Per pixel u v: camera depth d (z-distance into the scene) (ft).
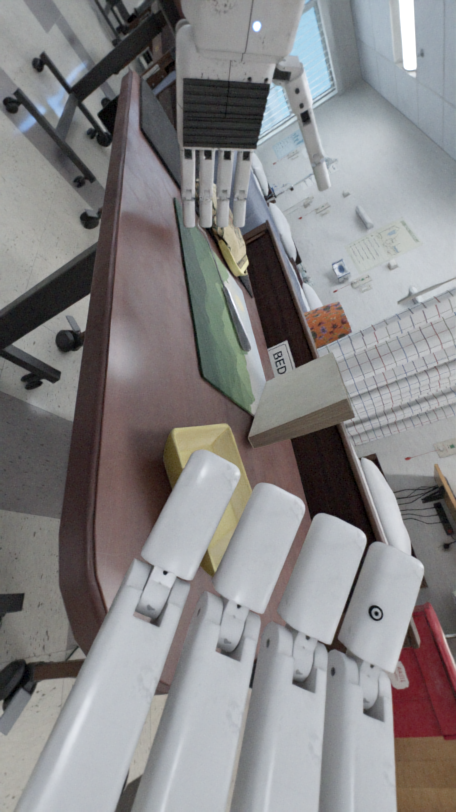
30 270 3.757
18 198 4.001
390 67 13.302
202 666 0.229
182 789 0.189
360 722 0.249
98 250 0.842
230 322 1.475
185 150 1.075
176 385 0.835
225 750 0.208
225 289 1.538
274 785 0.207
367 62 15.200
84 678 0.203
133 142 1.224
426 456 8.174
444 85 10.399
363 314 10.739
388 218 11.939
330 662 0.290
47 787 0.169
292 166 16.176
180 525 0.257
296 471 1.594
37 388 3.274
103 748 0.186
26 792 0.170
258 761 0.217
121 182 1.001
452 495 6.584
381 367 5.902
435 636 4.584
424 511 7.712
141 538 0.538
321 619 0.269
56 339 3.656
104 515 0.489
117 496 0.525
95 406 0.570
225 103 0.919
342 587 0.278
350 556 0.284
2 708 2.068
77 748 0.182
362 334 5.227
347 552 0.284
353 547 0.286
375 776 0.232
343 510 1.632
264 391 1.508
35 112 4.474
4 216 3.695
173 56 6.935
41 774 0.173
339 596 0.276
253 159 14.649
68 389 3.626
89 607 0.433
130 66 11.271
